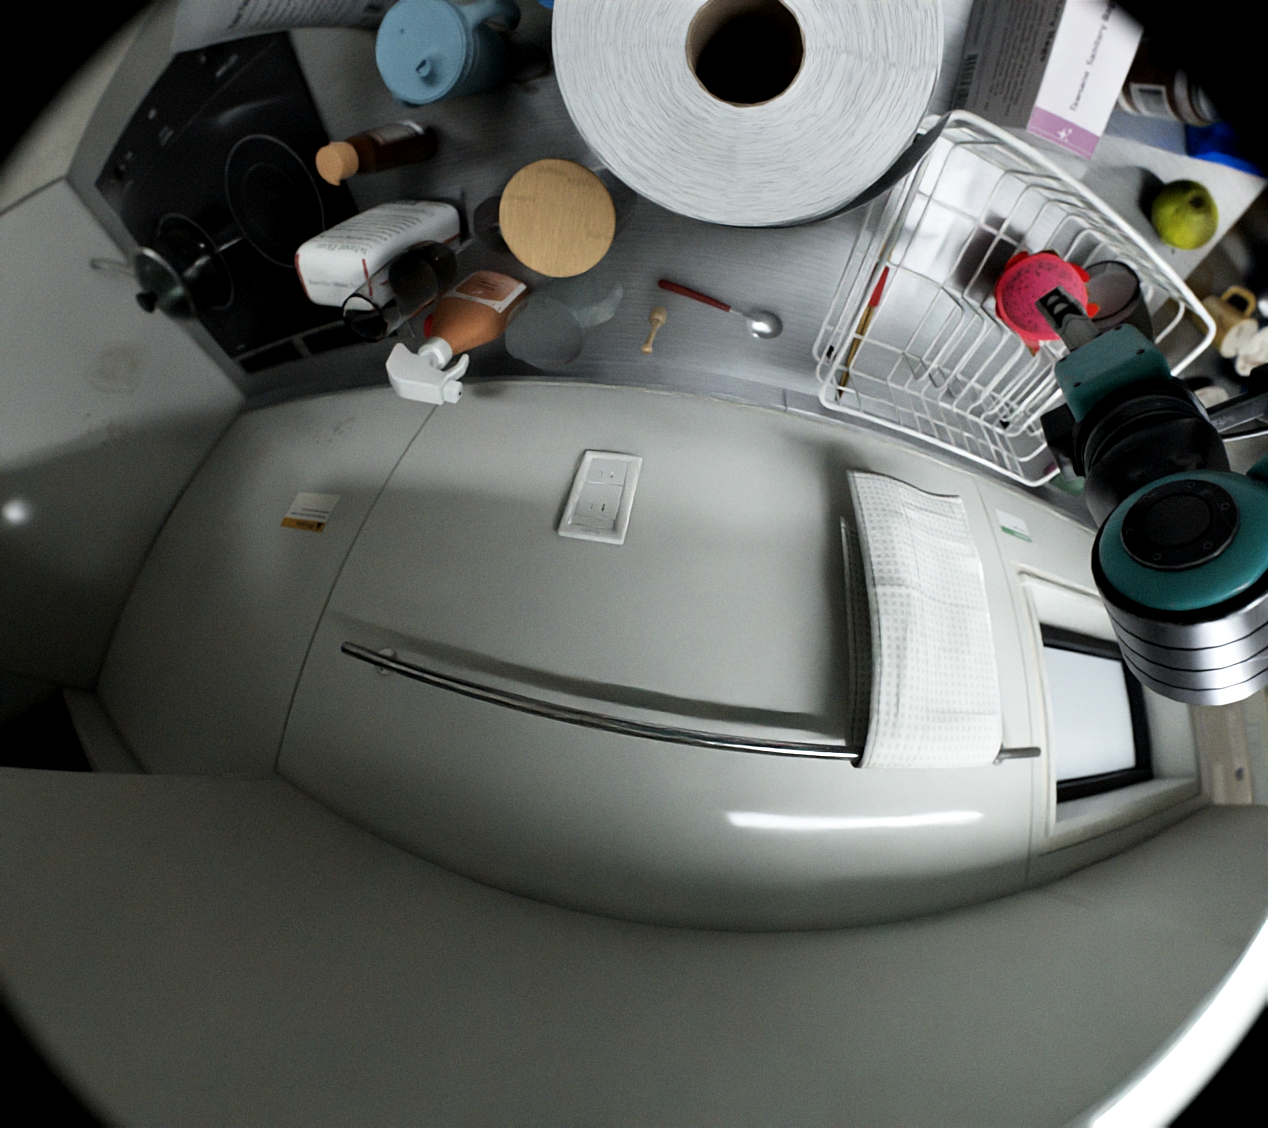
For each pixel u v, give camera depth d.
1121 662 0.370
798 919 0.200
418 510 0.363
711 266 0.297
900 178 0.065
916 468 0.391
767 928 0.199
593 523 0.342
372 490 0.380
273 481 0.405
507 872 0.222
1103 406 0.066
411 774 0.252
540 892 0.216
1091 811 0.190
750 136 0.066
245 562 0.343
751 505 0.358
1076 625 0.360
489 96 0.137
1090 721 0.336
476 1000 0.097
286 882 0.117
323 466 0.407
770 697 0.279
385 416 0.442
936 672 0.228
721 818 0.241
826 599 0.314
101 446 0.221
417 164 0.182
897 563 0.256
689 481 0.371
